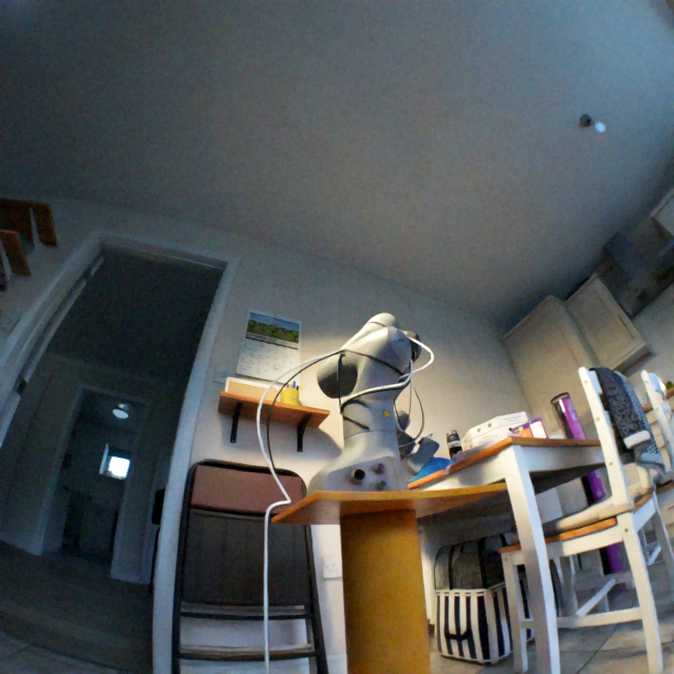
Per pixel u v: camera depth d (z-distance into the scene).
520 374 2.295
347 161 1.547
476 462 0.779
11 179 1.149
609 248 1.857
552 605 0.420
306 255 2.048
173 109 1.172
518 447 0.684
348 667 0.311
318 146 1.465
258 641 0.682
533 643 0.608
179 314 2.479
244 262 1.740
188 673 0.516
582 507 1.456
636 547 0.368
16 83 0.665
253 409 1.123
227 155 1.457
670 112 0.824
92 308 2.301
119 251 1.499
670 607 0.336
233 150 1.437
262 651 0.582
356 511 0.423
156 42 0.836
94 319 2.419
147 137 1.268
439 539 1.098
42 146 1.076
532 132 1.295
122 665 0.482
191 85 1.084
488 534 1.197
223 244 1.765
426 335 2.067
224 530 0.792
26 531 1.631
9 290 0.928
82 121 1.060
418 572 0.391
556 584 0.792
